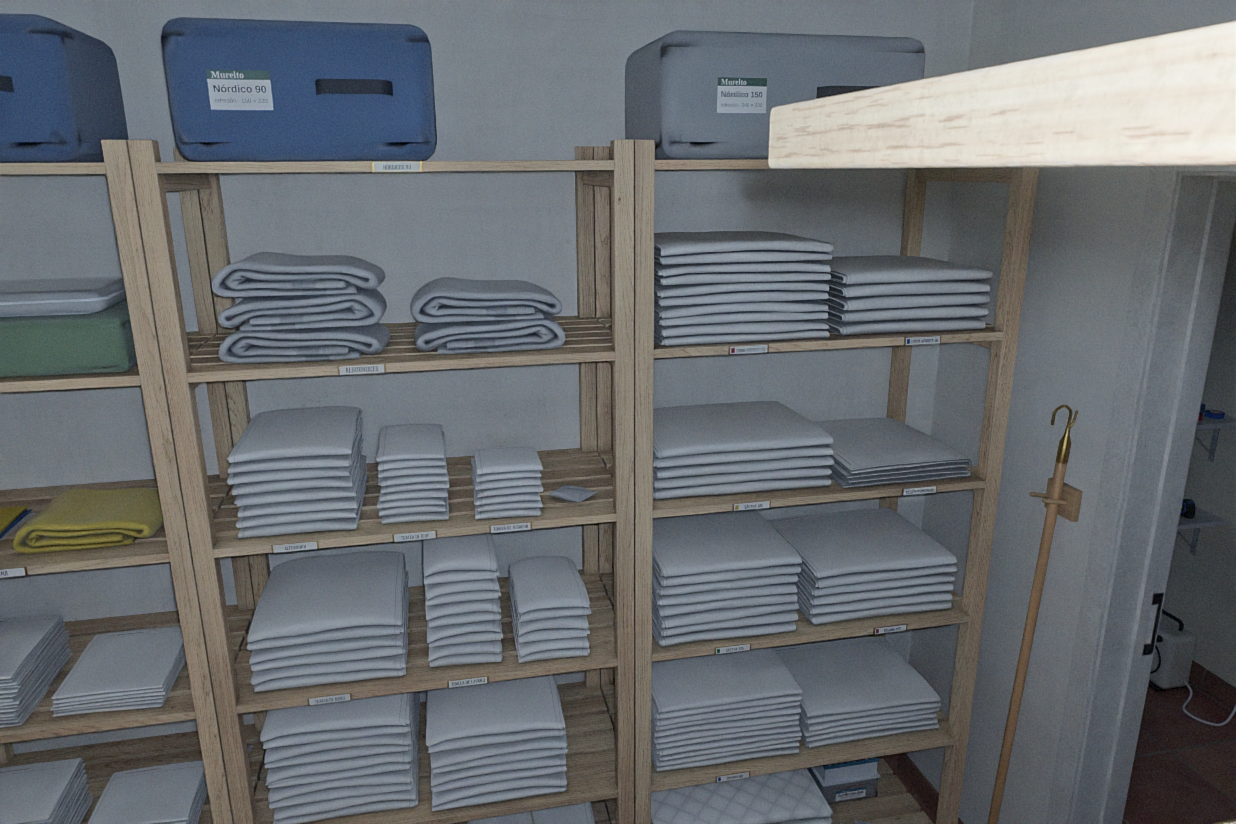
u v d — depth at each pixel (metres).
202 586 1.793
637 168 1.750
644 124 1.916
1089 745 2.089
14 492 2.107
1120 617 1.999
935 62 2.350
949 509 2.590
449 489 2.119
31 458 2.137
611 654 2.075
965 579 2.249
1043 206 2.111
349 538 1.834
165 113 1.996
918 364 2.591
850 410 2.584
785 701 2.238
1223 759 3.029
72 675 1.910
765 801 2.350
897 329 2.014
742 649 2.119
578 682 2.617
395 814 2.085
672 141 1.793
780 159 0.279
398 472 1.871
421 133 1.696
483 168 1.689
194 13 1.955
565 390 2.380
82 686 1.869
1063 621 2.134
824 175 2.370
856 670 2.482
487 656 2.036
